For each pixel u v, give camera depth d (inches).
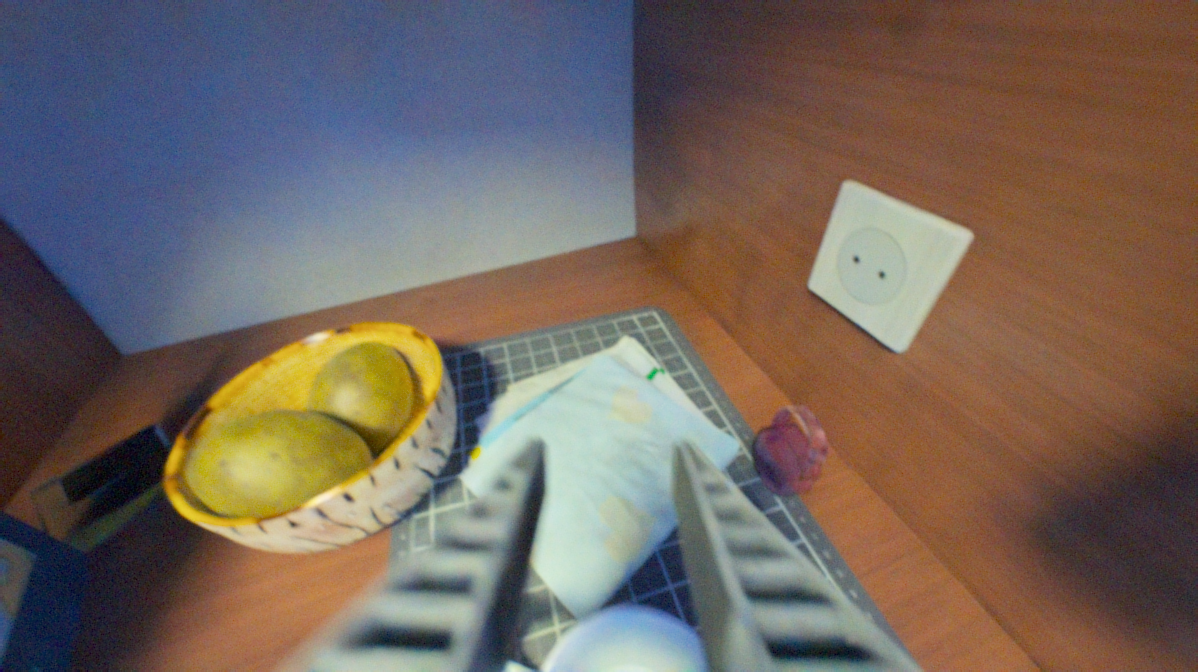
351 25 16.34
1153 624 7.50
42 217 15.99
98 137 15.41
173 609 10.92
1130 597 7.71
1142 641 7.70
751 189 14.88
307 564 11.66
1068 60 6.79
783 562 2.76
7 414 14.07
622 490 12.16
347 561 11.69
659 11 17.64
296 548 9.82
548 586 10.89
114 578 11.55
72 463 14.50
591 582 10.50
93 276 17.49
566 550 11.06
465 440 14.48
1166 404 6.69
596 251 24.61
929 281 9.37
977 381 9.30
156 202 17.01
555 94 20.51
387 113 18.35
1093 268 7.11
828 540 11.53
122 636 10.49
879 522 12.01
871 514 12.19
